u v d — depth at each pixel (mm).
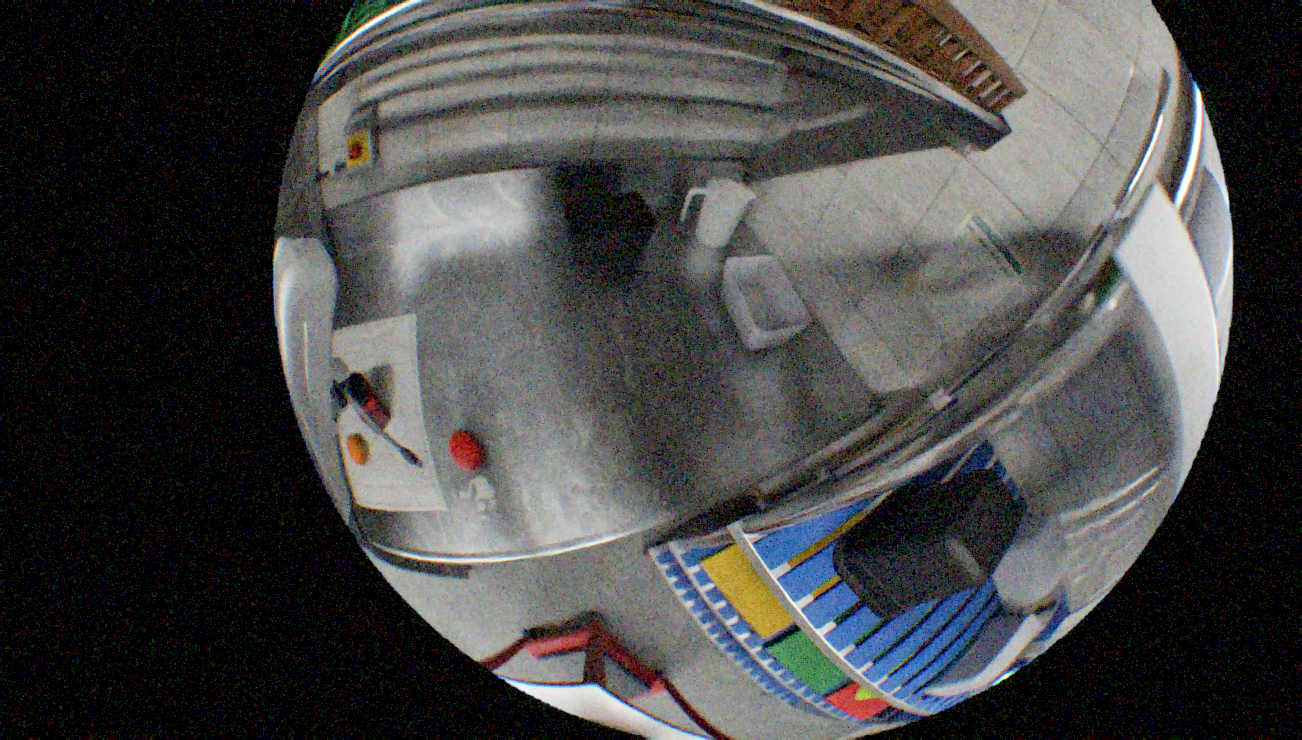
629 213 870
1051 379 103
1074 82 350
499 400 492
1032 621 151
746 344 759
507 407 491
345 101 237
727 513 1273
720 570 579
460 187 604
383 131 387
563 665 357
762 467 594
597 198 792
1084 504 348
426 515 272
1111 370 361
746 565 602
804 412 704
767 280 877
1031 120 444
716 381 689
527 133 642
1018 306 521
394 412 352
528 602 662
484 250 673
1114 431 333
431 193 560
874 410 760
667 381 651
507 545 328
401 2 53
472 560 268
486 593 579
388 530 172
